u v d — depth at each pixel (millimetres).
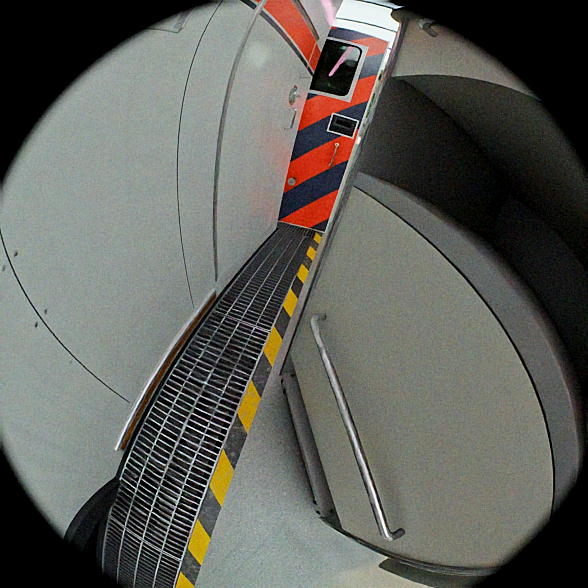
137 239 295
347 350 231
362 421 200
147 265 353
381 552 109
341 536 319
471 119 80
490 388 74
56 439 112
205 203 472
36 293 99
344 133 871
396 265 151
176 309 532
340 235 229
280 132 663
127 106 96
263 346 708
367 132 142
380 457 165
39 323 111
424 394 125
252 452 467
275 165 815
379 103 111
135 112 119
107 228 211
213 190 476
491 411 70
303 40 230
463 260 92
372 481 144
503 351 69
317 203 1265
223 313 762
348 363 230
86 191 134
